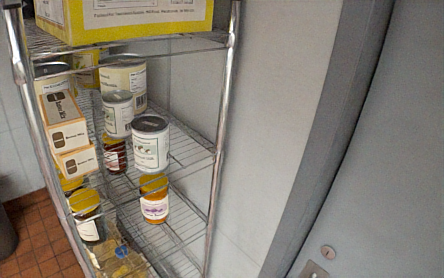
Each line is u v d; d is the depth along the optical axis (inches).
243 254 33.66
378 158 20.81
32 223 83.82
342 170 23.99
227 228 34.67
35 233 80.51
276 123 23.28
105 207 59.11
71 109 21.90
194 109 32.23
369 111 20.35
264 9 20.35
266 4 20.04
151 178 32.35
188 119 33.90
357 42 15.49
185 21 19.37
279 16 19.54
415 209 19.08
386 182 20.73
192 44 28.78
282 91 21.73
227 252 36.68
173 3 17.89
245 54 23.52
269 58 21.66
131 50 40.81
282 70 21.06
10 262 69.14
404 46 16.56
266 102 23.43
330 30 16.82
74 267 72.65
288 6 18.63
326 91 18.42
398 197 20.12
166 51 33.16
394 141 19.31
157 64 35.80
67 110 21.69
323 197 26.04
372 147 21.00
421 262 19.38
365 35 14.93
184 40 29.65
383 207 21.48
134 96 32.46
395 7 16.08
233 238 34.31
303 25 18.27
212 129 30.69
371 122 20.48
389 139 19.61
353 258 25.37
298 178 22.89
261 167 26.39
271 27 20.46
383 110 19.37
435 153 16.85
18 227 81.12
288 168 23.72
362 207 23.22
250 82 24.14
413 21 15.45
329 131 19.21
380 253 22.67
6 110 71.58
